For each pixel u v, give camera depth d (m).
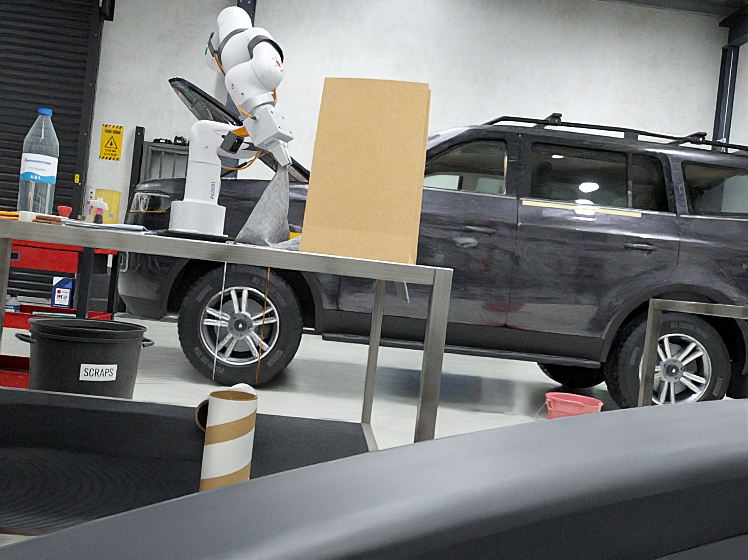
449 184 9.304
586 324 4.632
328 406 4.228
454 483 0.210
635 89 9.462
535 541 0.205
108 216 8.526
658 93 9.485
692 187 6.289
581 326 4.633
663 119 9.495
